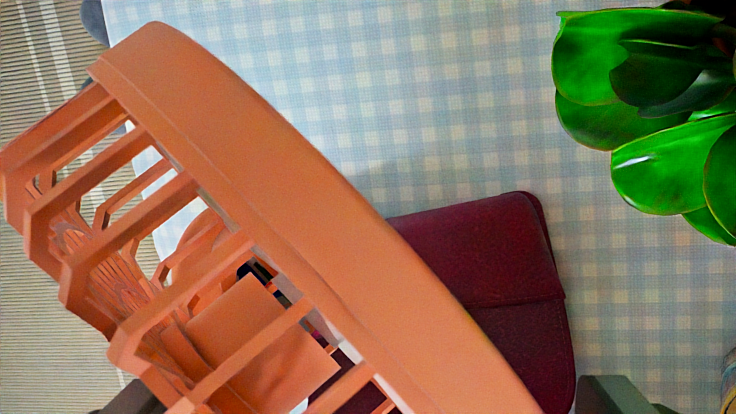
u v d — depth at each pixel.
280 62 0.397
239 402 0.117
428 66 0.381
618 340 0.406
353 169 0.408
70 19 0.979
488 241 0.372
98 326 0.092
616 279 0.395
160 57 0.094
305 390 0.126
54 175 0.131
